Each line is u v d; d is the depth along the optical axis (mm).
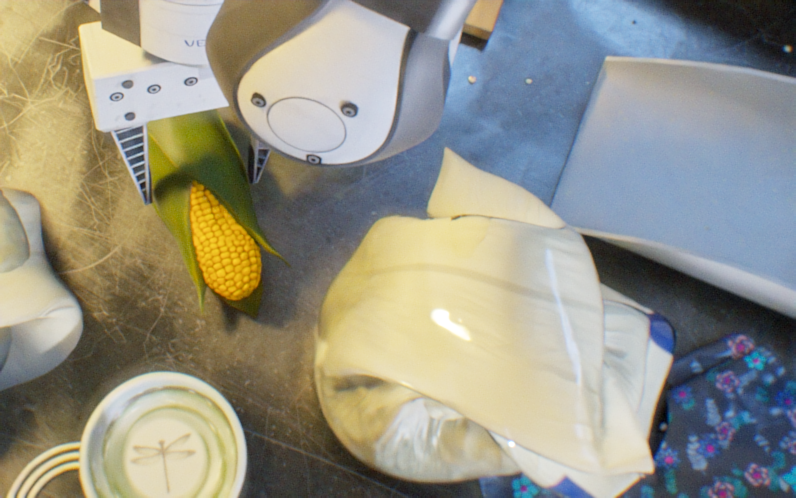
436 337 727
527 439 697
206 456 823
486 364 713
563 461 694
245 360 853
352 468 832
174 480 819
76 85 913
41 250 865
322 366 763
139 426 829
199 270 831
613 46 925
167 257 875
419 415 743
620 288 870
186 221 827
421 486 829
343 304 778
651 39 927
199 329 859
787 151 892
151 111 745
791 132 886
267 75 534
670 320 864
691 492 814
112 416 825
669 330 796
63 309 817
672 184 891
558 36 928
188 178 829
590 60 922
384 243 777
